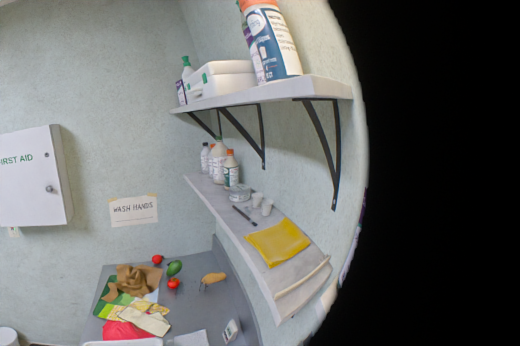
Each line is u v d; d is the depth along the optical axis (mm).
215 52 711
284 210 362
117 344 546
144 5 977
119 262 1212
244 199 538
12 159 1138
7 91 1258
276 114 384
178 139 1041
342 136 90
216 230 1008
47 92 1196
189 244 1083
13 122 1273
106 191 1181
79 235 1257
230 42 549
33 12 1149
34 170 1112
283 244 259
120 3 1012
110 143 1142
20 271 1411
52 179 1093
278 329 178
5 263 1435
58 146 1139
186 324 608
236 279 623
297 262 185
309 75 86
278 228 316
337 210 100
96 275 1263
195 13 760
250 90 238
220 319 540
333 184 122
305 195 258
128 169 1134
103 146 1154
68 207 1155
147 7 975
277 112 377
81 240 1258
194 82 563
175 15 938
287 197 351
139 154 1108
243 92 263
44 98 1205
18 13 1174
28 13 1158
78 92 1151
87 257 1262
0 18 1209
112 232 1201
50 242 1314
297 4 106
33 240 1344
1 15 1204
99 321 786
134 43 1032
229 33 530
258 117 492
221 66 406
